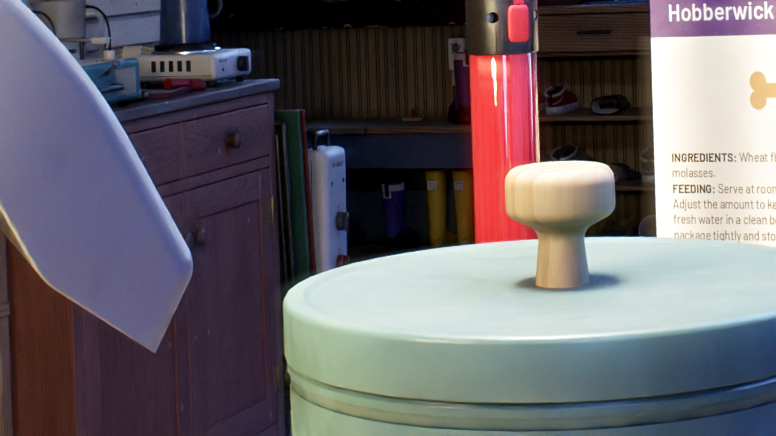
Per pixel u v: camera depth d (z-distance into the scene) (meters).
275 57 8.593
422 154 7.993
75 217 0.382
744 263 0.663
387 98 8.428
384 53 8.428
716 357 0.566
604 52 7.668
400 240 8.134
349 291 0.645
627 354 0.558
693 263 0.667
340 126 8.137
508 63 1.075
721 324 0.567
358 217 8.460
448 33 8.327
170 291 0.393
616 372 0.557
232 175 5.012
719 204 1.309
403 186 8.146
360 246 8.363
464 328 0.577
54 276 0.381
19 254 4.348
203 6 5.150
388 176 8.409
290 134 5.253
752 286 0.621
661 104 1.321
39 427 4.346
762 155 1.298
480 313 0.598
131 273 0.389
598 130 8.126
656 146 1.323
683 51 1.314
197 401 4.816
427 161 7.987
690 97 1.314
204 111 4.883
